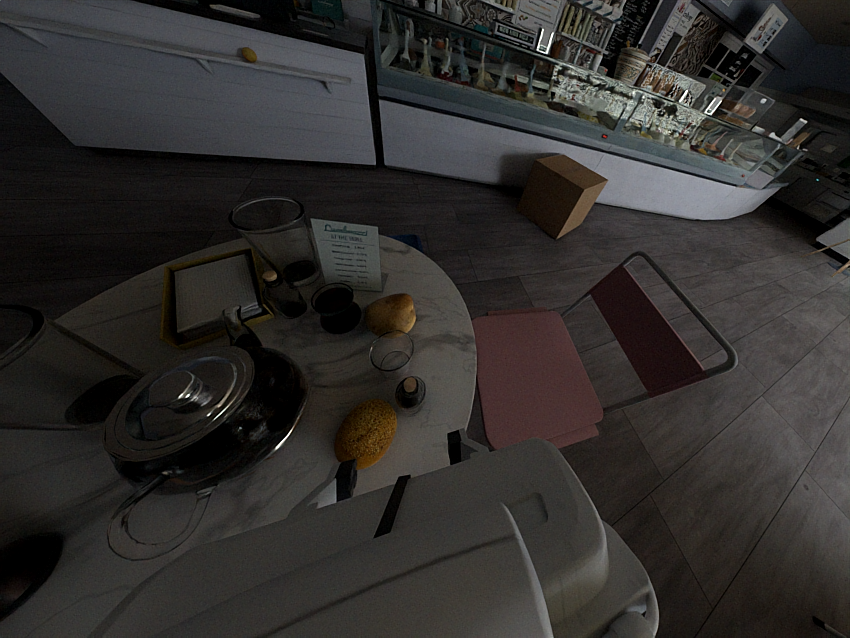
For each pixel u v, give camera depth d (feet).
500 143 6.849
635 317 2.099
